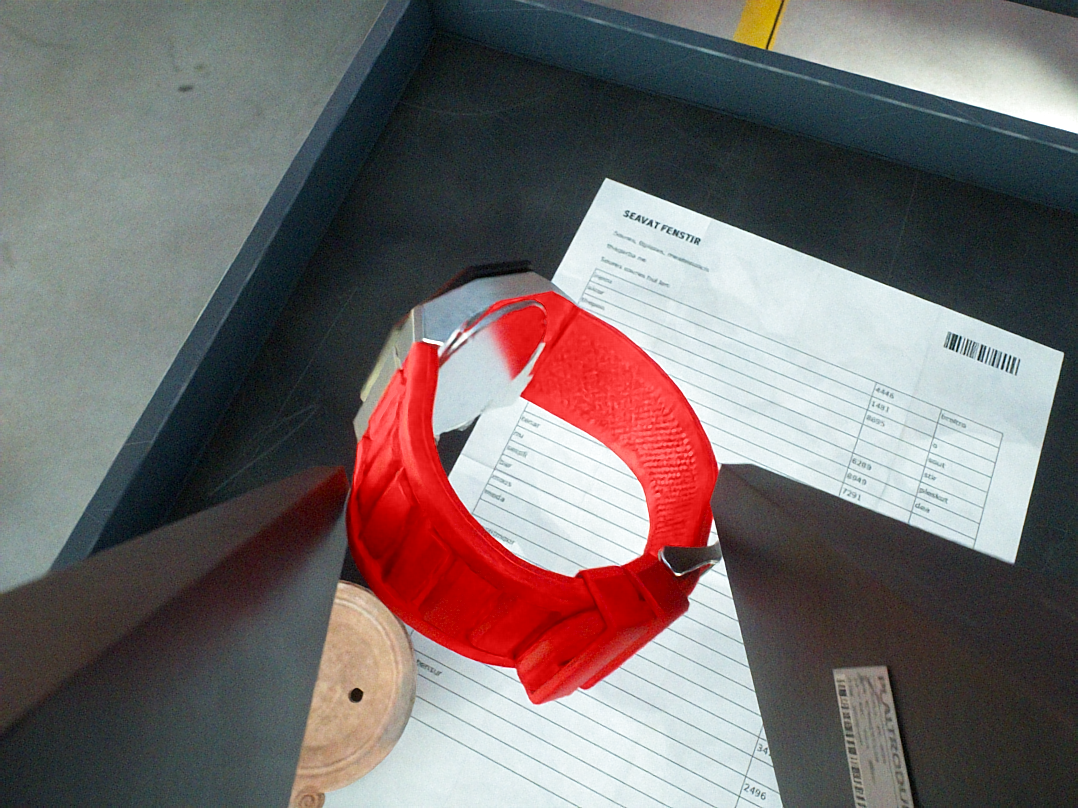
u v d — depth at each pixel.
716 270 0.340
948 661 0.052
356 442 0.313
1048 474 0.304
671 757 0.268
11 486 1.193
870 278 0.338
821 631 0.075
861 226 0.348
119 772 0.052
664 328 0.330
